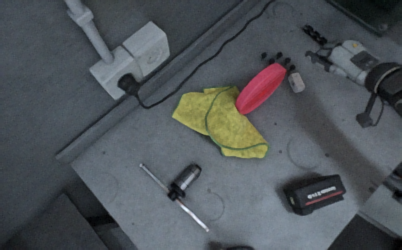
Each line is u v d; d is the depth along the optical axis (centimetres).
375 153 69.4
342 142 70.5
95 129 66.7
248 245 62.9
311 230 63.8
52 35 40.3
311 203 58.5
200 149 70.4
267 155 69.6
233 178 67.8
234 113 65.7
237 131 67.1
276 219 64.6
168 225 64.5
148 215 65.3
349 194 66.3
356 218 124.0
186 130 72.1
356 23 82.2
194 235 63.7
